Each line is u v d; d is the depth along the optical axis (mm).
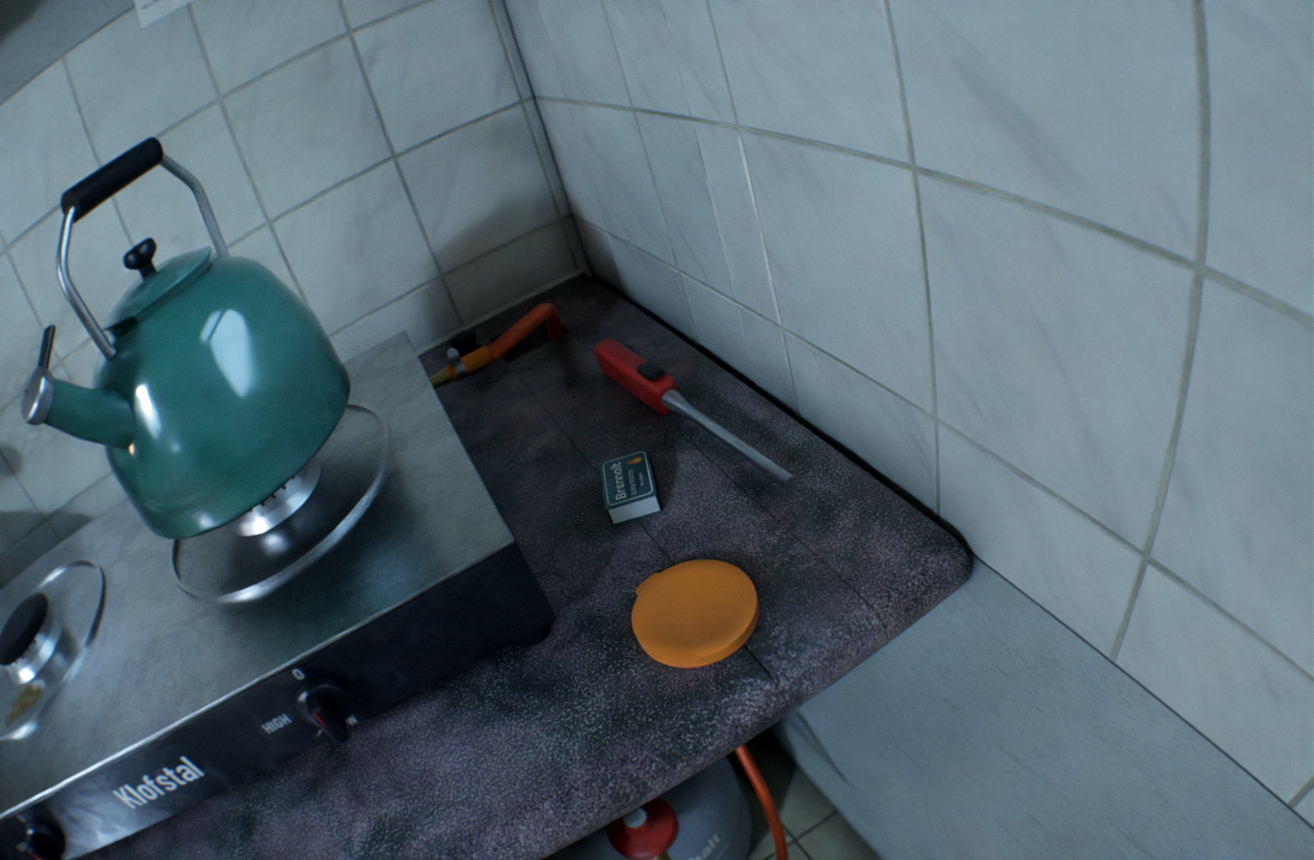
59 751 314
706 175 511
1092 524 321
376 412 539
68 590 465
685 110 486
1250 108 156
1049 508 347
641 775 359
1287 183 156
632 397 631
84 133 508
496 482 584
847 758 918
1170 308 227
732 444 520
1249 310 192
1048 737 434
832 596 417
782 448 532
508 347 666
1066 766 425
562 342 742
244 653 364
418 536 414
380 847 338
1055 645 389
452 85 705
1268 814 242
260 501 399
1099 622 342
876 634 401
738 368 631
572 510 534
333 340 760
